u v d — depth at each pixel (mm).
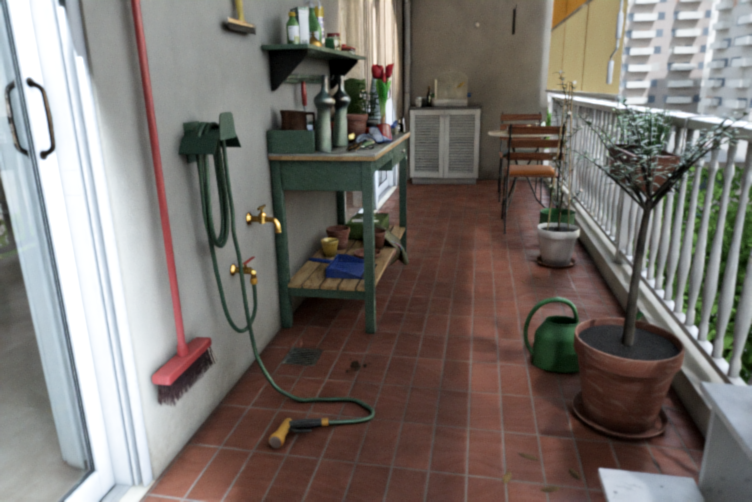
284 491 1603
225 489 1615
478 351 2420
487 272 3432
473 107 6141
